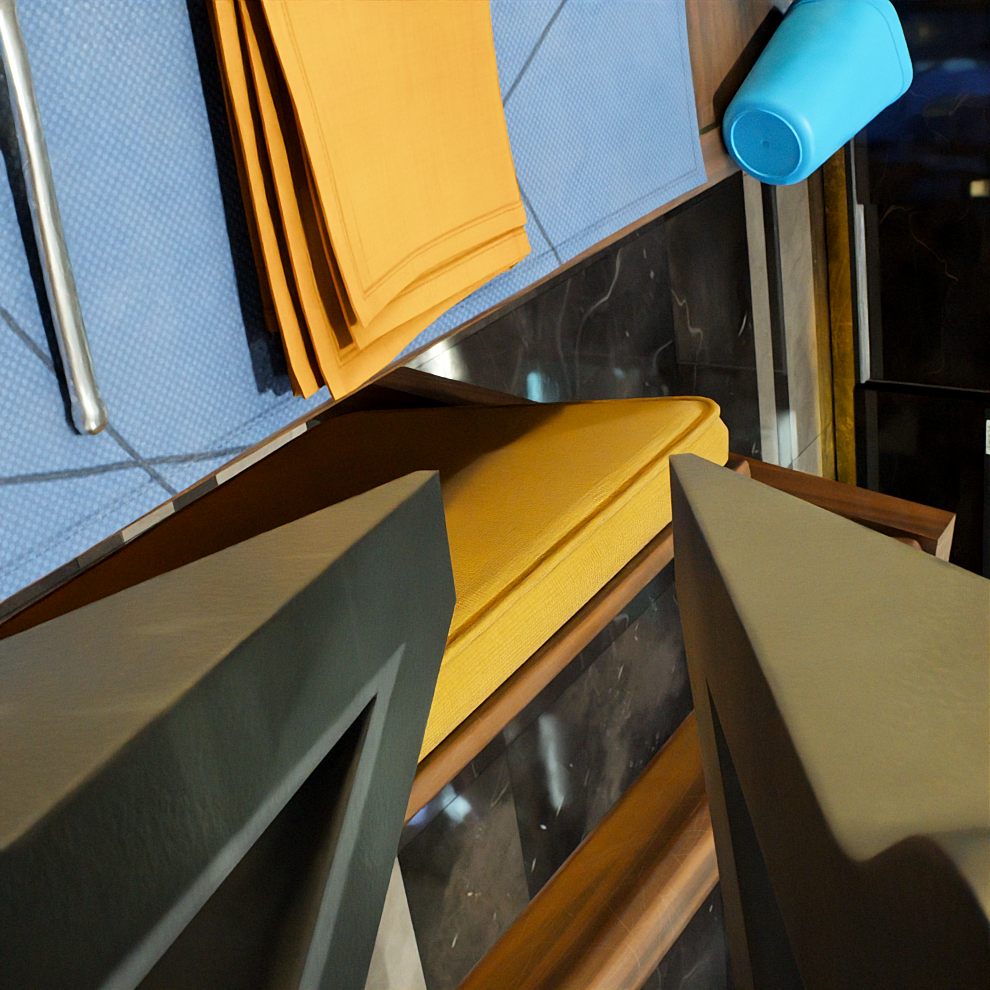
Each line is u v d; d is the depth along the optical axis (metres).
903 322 2.691
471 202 0.489
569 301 1.990
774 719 0.052
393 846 0.086
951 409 2.686
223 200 0.407
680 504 0.087
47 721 0.056
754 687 0.058
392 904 1.836
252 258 0.420
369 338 0.432
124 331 0.383
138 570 0.612
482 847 1.999
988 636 0.055
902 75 0.683
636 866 0.451
